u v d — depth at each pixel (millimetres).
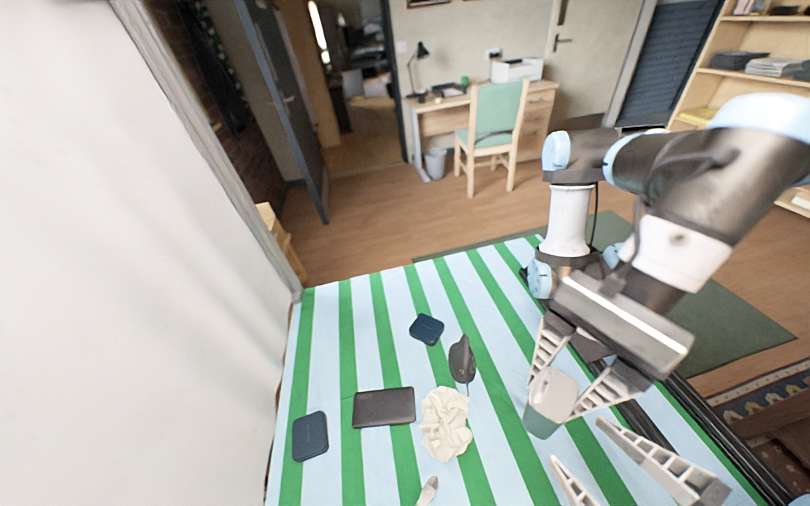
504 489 455
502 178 2742
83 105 320
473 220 2257
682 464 241
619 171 287
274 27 2067
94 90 335
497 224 2177
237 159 2074
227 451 429
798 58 1727
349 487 482
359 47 8378
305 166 2087
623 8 2594
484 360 632
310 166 2232
